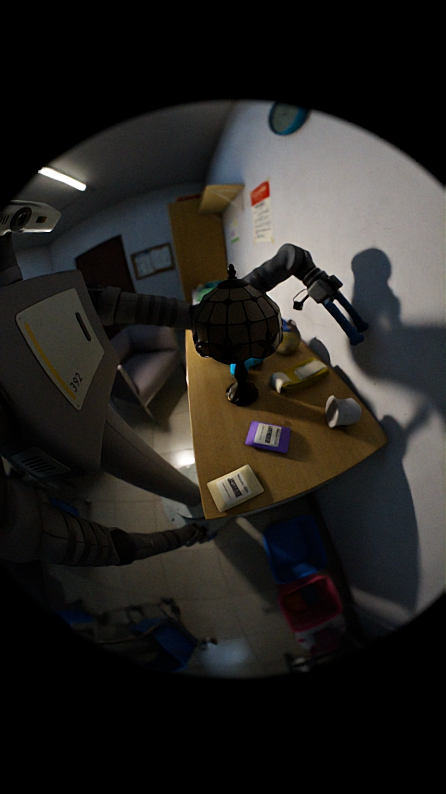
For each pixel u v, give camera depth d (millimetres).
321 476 295
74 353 176
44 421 96
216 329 256
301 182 226
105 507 871
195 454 365
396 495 270
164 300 395
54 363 128
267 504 273
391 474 306
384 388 332
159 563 616
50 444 101
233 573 590
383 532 276
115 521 801
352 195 137
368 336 347
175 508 823
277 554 660
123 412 1609
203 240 1259
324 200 222
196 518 785
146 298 366
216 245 1331
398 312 228
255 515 877
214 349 282
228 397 475
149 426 1458
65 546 61
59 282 125
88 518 761
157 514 889
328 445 344
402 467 268
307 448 348
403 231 101
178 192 1153
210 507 277
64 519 92
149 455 422
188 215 1008
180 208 924
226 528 827
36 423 84
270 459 342
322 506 752
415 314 184
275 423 407
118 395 1264
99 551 111
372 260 228
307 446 351
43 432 92
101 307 299
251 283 371
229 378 542
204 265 1471
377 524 318
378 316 291
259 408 445
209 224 1136
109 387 278
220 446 376
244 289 253
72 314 172
